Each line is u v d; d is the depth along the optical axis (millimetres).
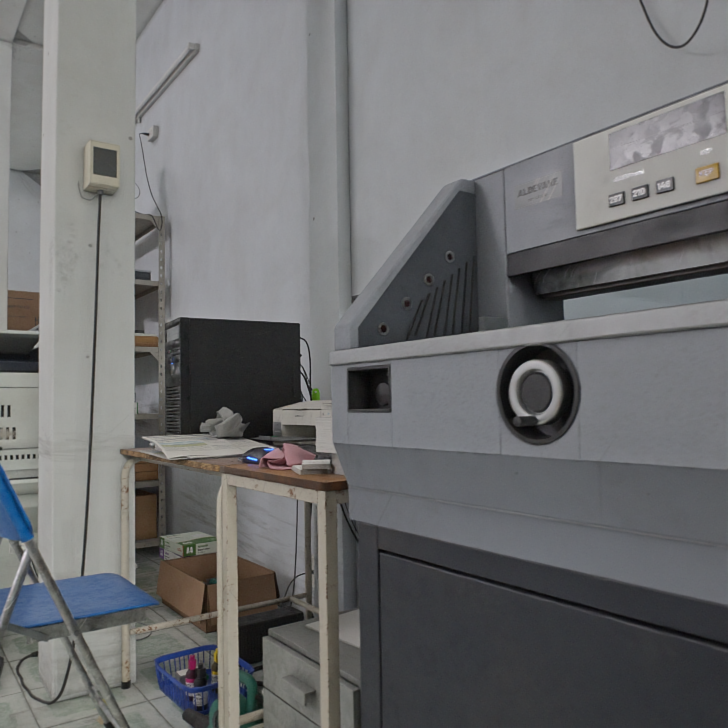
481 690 699
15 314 6827
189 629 2591
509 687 668
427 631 771
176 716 1859
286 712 1369
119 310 2121
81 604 1492
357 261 2429
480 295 1018
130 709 1905
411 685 792
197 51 3729
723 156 715
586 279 930
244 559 2951
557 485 608
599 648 584
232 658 1429
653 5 1491
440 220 981
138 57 4669
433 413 731
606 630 579
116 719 1381
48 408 2036
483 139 1921
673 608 530
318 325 2529
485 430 668
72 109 2065
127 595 1551
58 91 2043
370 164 2373
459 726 725
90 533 2033
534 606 644
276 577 2893
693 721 514
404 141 2217
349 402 864
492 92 1894
